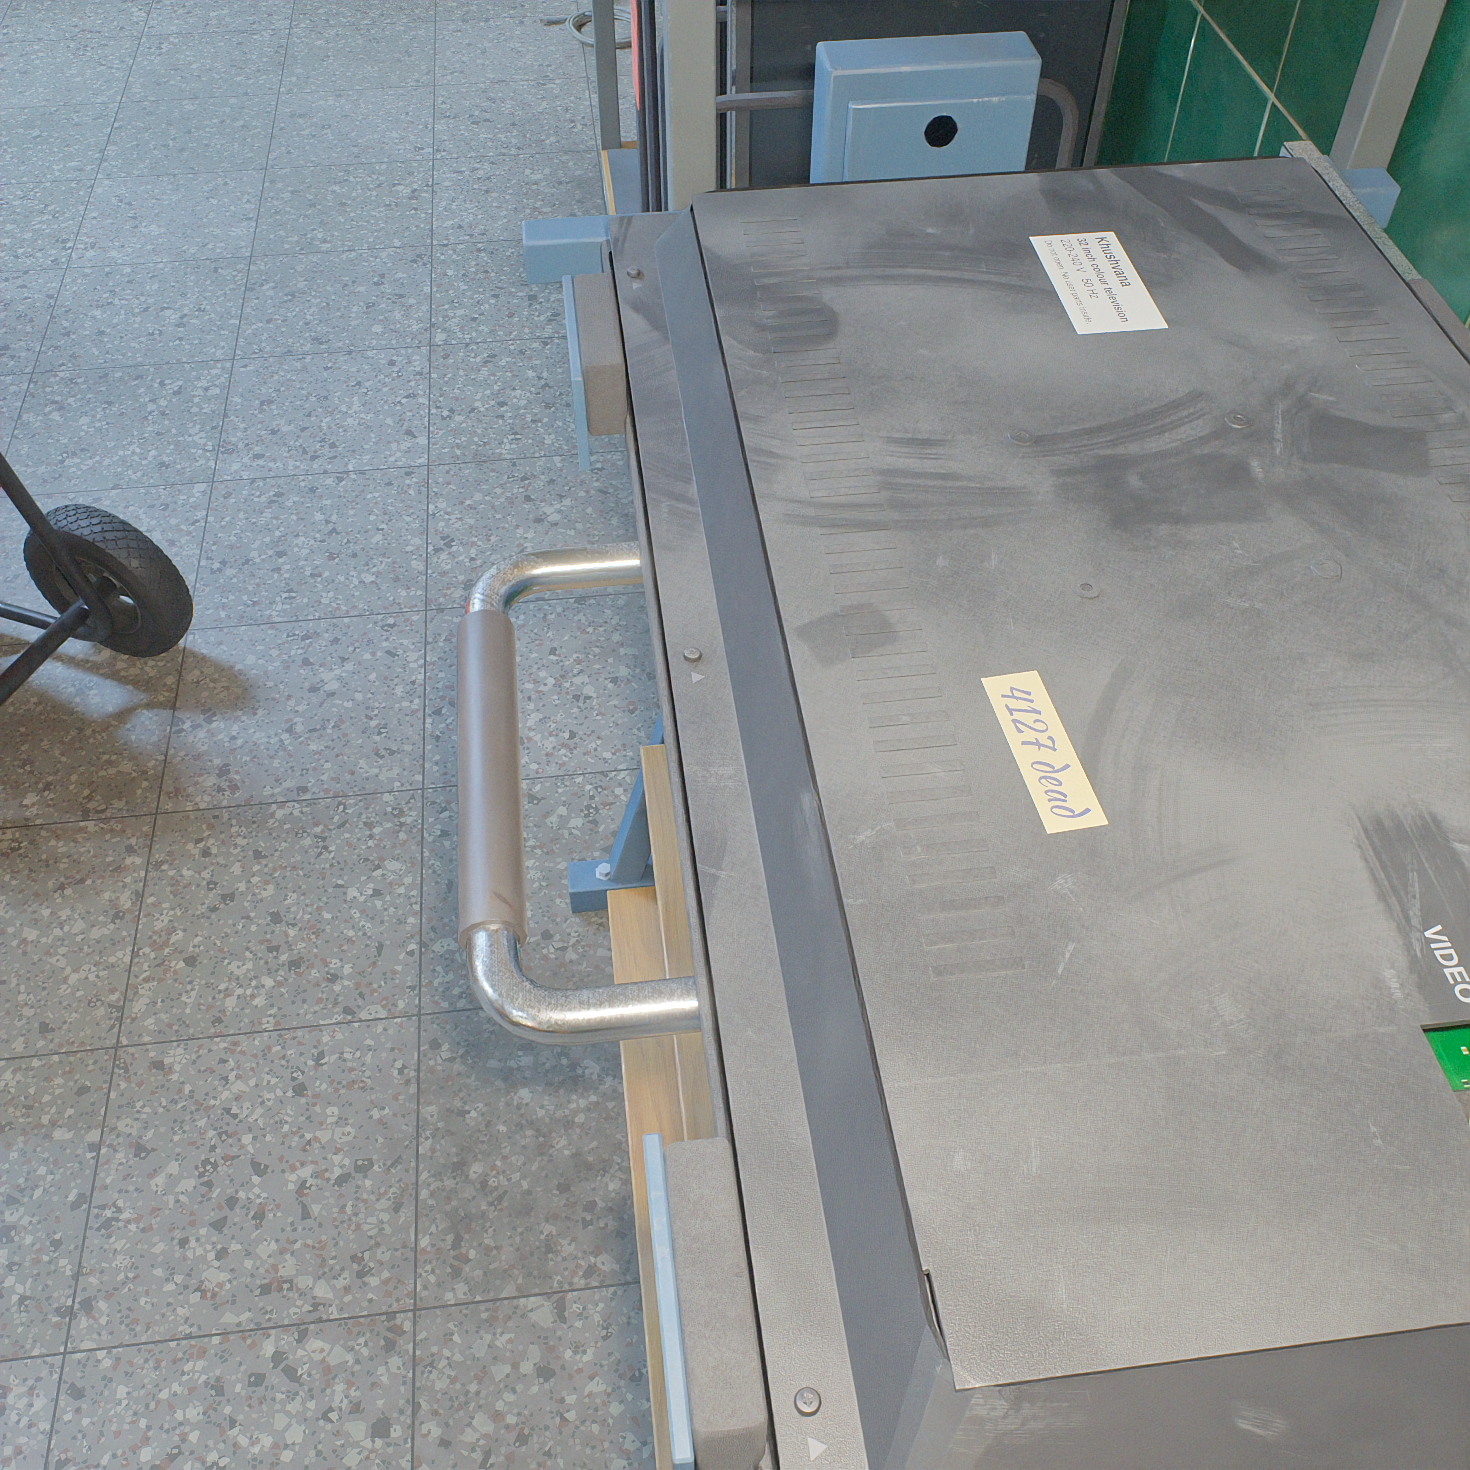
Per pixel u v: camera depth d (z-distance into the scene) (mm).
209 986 1505
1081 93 1656
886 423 654
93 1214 1344
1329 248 753
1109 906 481
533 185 2602
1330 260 746
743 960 512
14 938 1544
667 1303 437
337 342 2276
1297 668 553
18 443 2105
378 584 1909
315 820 1649
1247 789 514
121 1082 1433
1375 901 482
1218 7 1481
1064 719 536
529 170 2638
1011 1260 402
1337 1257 403
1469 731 532
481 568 1930
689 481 688
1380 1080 439
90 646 1832
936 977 462
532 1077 1437
